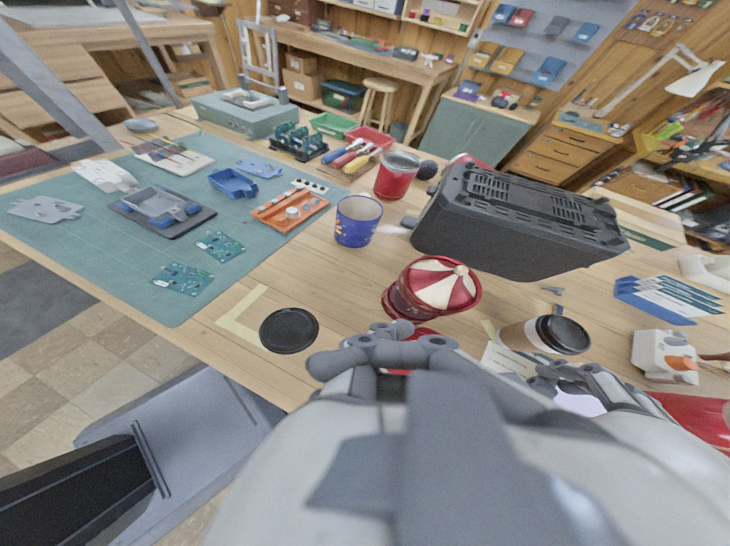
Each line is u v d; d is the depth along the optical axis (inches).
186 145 21.99
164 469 25.36
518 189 13.12
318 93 94.68
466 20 65.14
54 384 36.00
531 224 11.49
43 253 13.69
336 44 69.17
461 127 77.23
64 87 15.69
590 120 63.42
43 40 35.21
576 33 55.20
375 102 95.70
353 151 22.47
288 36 74.45
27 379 35.94
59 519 16.59
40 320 40.88
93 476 20.16
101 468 21.11
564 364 7.61
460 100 71.03
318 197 19.44
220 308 13.19
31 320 40.70
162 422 27.67
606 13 54.30
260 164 21.37
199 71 74.35
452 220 12.81
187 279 13.79
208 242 15.57
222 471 25.88
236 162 21.07
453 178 13.30
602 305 17.02
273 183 20.31
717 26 49.80
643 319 16.74
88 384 36.55
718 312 14.82
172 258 14.60
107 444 23.36
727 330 17.16
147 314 12.41
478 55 65.07
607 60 60.14
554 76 61.14
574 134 60.52
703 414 10.19
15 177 16.69
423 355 3.65
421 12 67.81
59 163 18.04
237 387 30.76
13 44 13.28
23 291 43.41
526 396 2.32
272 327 9.08
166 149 19.63
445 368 3.21
